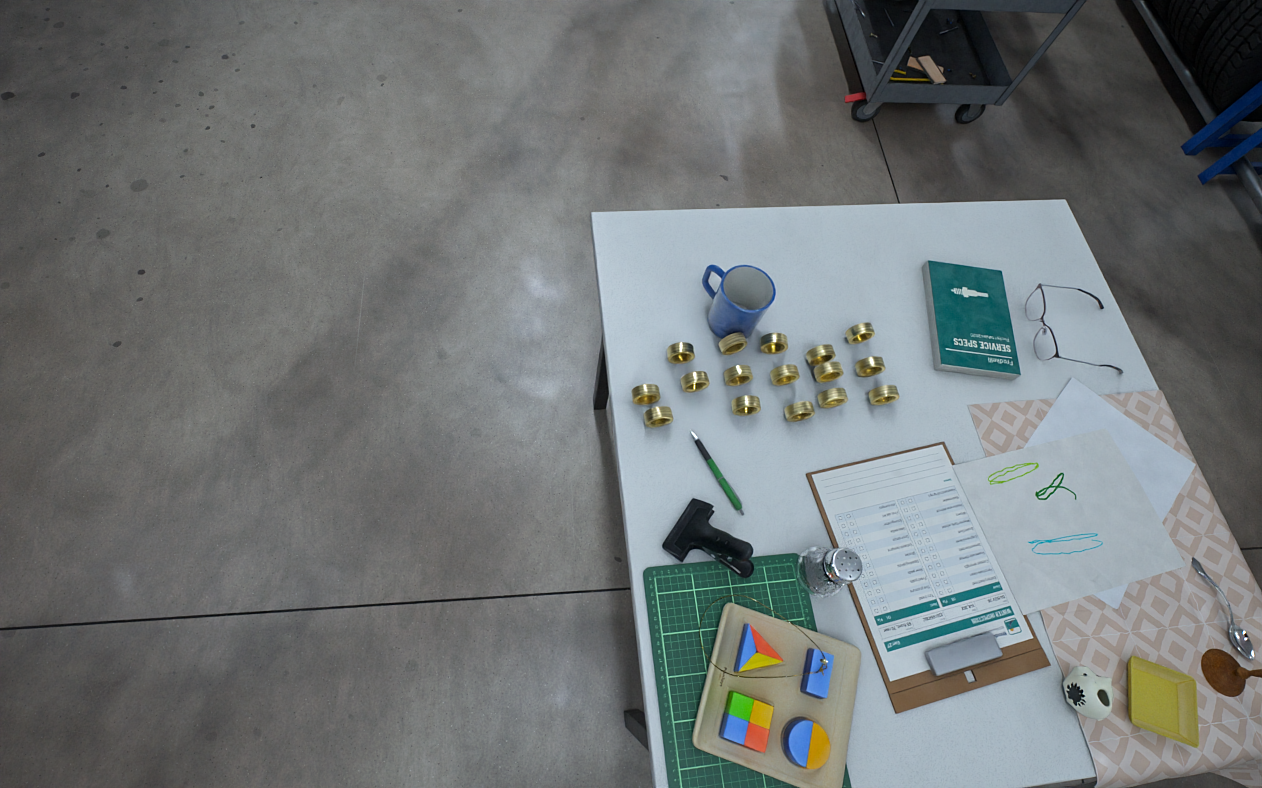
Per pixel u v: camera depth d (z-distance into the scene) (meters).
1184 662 0.813
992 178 2.162
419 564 1.484
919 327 0.990
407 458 1.585
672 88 2.203
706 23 2.359
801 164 2.110
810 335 0.966
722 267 1.004
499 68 2.169
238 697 1.342
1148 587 0.848
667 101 2.175
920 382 0.949
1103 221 2.126
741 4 2.422
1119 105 2.376
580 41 2.259
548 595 1.481
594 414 1.678
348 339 1.704
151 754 1.288
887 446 0.901
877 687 0.768
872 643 0.786
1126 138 2.304
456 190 1.940
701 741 0.715
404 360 1.693
